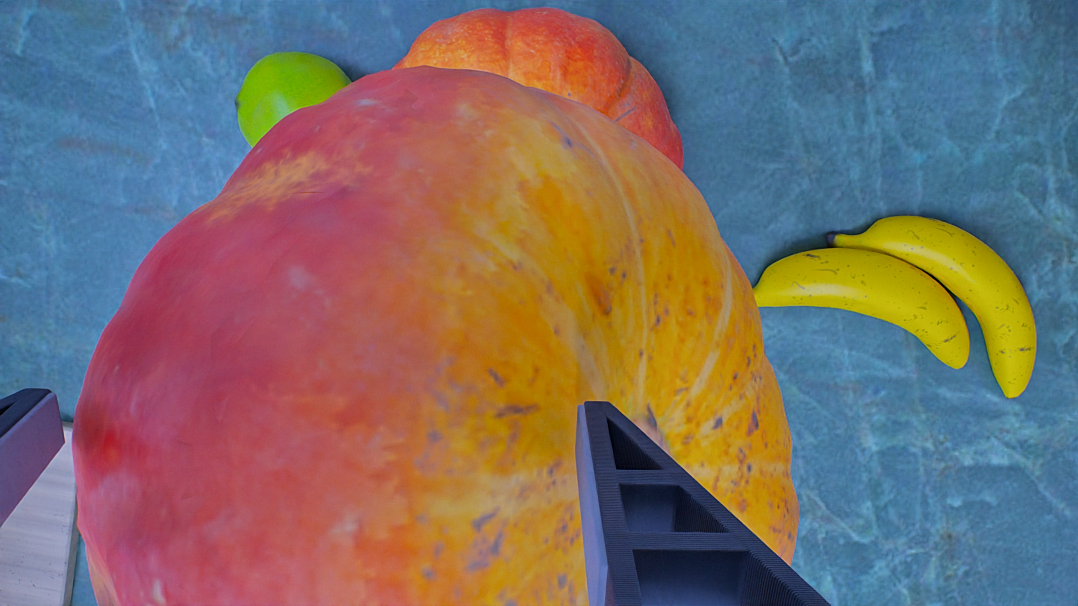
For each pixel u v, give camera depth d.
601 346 0.168
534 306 0.153
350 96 0.181
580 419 0.147
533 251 0.159
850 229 0.583
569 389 0.158
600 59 0.455
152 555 0.132
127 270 0.583
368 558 0.131
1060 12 0.566
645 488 0.128
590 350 0.164
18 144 0.573
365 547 0.131
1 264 0.583
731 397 0.199
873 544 0.610
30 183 0.576
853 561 0.611
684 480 0.129
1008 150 0.577
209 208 0.163
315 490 0.130
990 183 0.579
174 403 0.135
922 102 0.573
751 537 0.116
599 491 0.126
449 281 0.145
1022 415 0.599
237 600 0.128
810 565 0.611
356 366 0.134
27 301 0.586
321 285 0.140
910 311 0.546
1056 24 0.567
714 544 0.115
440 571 0.136
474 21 0.460
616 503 0.123
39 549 0.591
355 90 0.185
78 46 0.565
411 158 0.161
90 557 0.154
